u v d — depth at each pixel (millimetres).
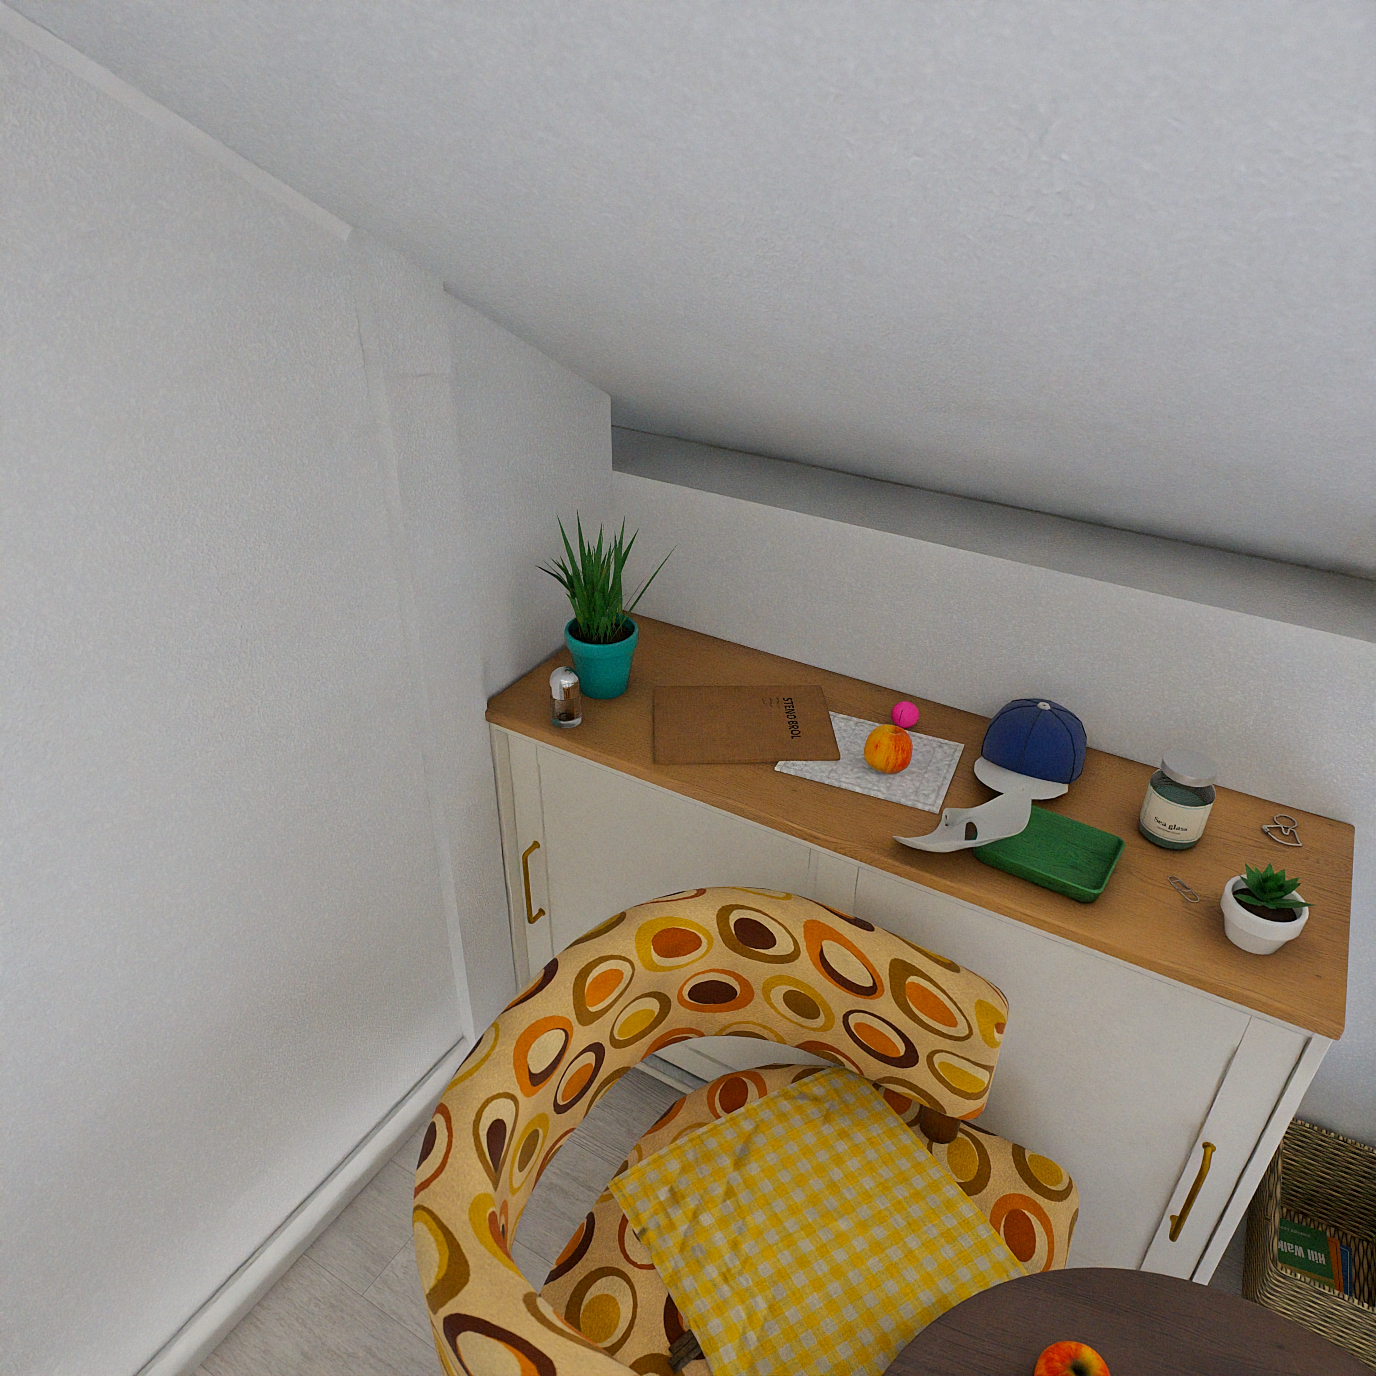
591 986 1223
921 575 1599
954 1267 1221
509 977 1941
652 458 1874
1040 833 1392
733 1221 1265
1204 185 593
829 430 1525
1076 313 830
